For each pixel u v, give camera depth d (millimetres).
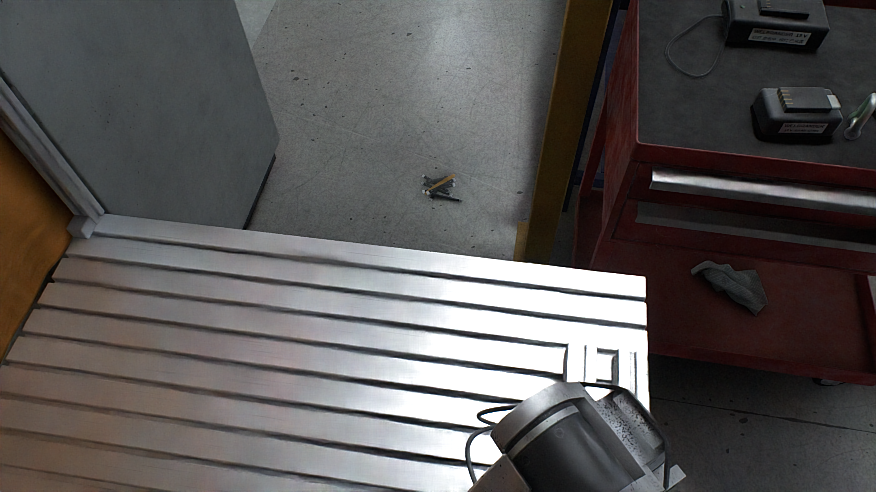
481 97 2336
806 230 1086
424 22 2582
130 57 1261
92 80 1161
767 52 1165
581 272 984
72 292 983
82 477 830
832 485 1563
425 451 838
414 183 2118
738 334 1607
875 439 1623
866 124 1061
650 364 1748
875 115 1060
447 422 859
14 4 966
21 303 950
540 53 2464
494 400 887
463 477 818
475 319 943
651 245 1231
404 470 825
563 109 1404
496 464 411
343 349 934
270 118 1992
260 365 916
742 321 1627
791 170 1001
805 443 1621
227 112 1701
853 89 1107
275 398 883
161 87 1381
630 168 1062
